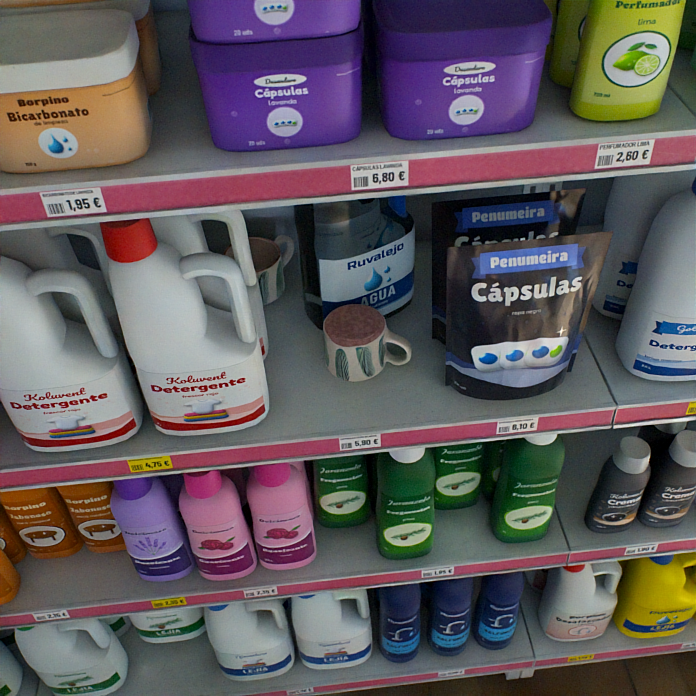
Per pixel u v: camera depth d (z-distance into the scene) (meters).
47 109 0.637
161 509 1.083
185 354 0.853
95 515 1.172
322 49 0.628
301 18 0.610
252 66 0.632
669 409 0.986
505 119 0.687
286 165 0.674
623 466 1.120
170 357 0.853
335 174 0.688
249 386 0.908
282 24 0.612
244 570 1.196
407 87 0.657
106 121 0.652
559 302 0.891
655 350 0.951
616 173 0.713
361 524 1.272
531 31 0.631
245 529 1.146
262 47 0.622
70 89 0.628
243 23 0.609
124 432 0.939
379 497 1.135
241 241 0.917
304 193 0.698
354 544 1.246
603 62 0.666
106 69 0.621
